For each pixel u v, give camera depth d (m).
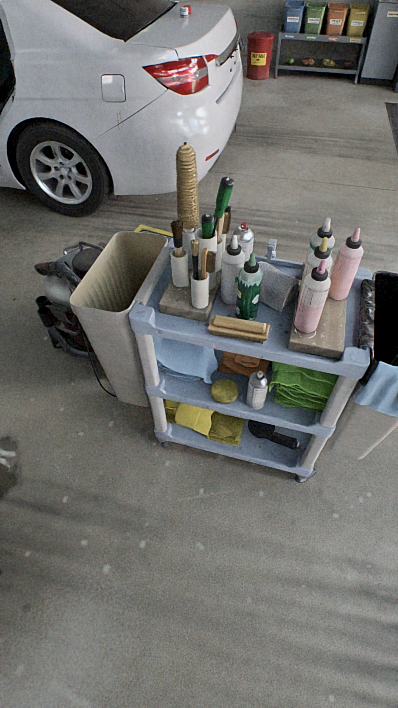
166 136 2.389
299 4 4.530
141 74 2.172
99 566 1.496
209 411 1.616
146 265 1.459
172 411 1.630
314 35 4.452
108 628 1.369
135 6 3.242
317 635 1.345
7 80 3.714
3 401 1.965
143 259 1.441
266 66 4.756
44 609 1.406
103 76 2.183
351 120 4.044
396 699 1.227
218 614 1.392
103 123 2.361
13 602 1.420
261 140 3.753
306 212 2.967
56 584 1.458
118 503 1.645
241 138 3.786
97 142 2.447
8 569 1.490
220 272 1.223
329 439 1.370
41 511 1.627
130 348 1.252
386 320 1.334
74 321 1.823
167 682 1.271
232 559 1.505
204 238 1.056
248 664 1.299
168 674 1.285
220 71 2.471
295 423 1.297
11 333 2.250
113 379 1.443
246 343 1.094
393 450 1.770
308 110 4.217
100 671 1.291
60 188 2.819
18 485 1.697
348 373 1.027
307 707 1.223
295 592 1.431
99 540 1.555
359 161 3.472
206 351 1.365
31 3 2.127
